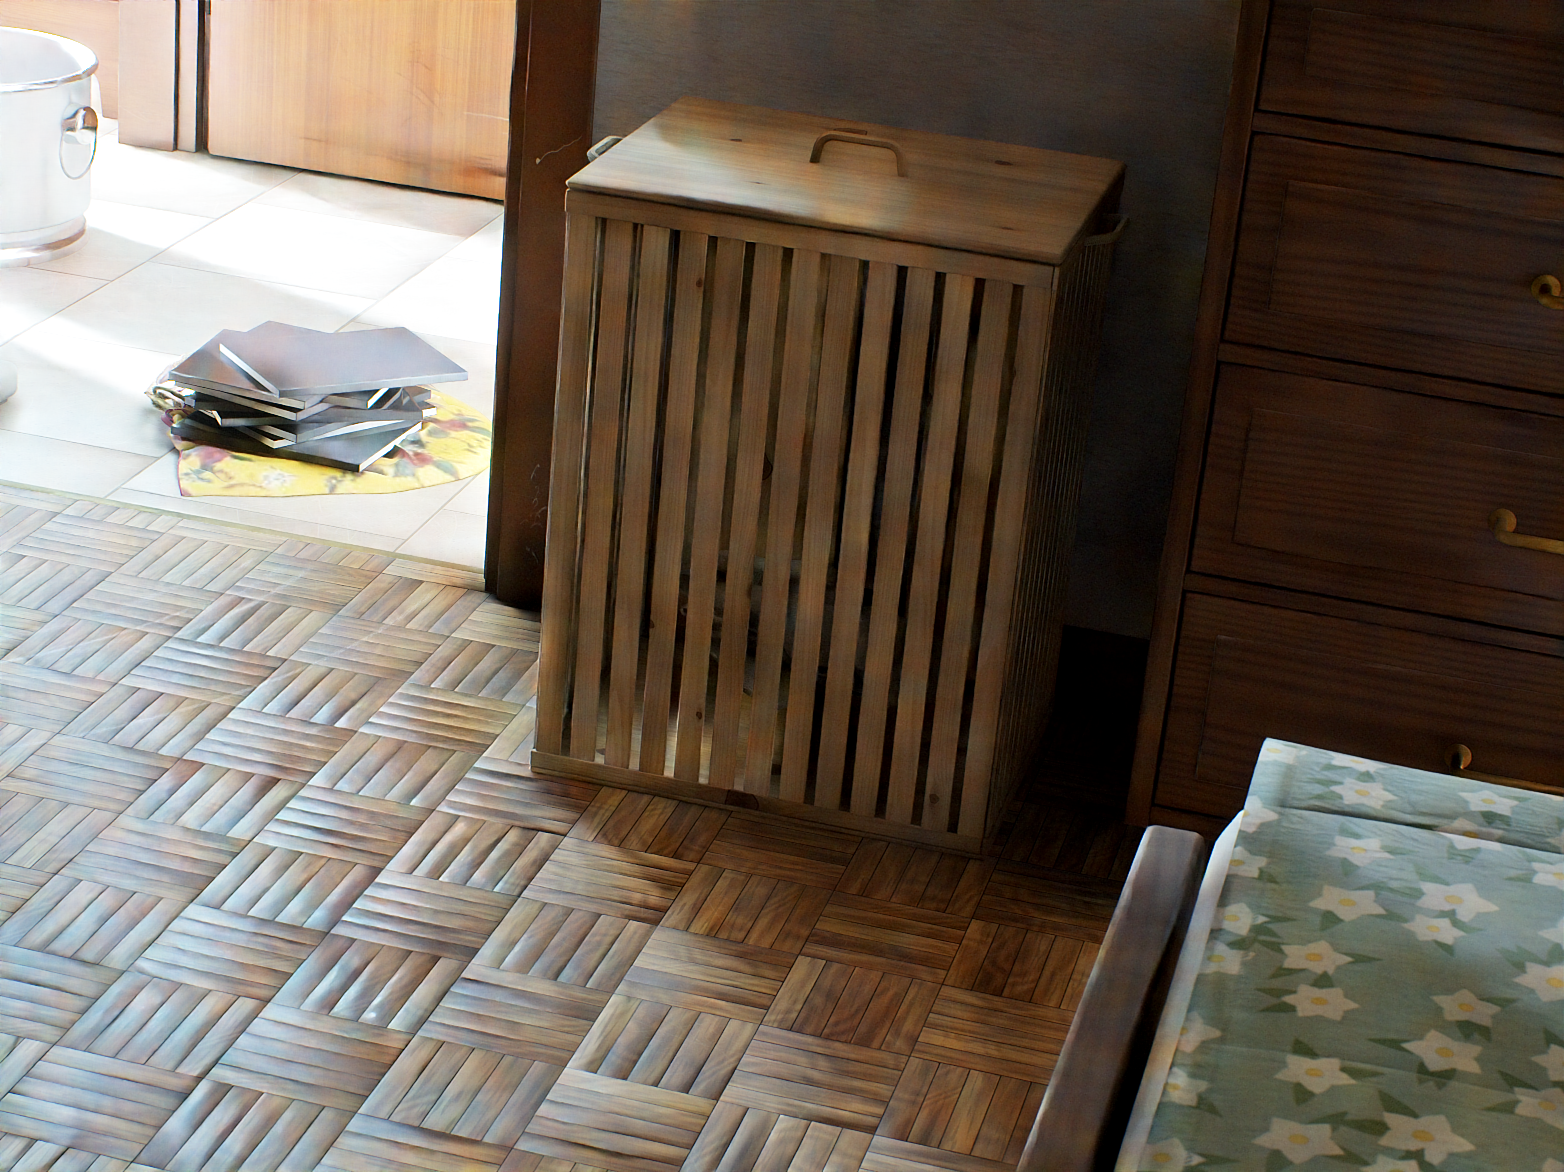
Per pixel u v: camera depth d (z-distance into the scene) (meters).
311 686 2.935
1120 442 2.951
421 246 4.286
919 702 2.685
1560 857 1.499
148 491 3.358
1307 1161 1.230
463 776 2.790
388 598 3.144
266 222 4.326
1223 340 2.388
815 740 2.908
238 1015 2.376
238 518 3.308
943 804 2.713
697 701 2.740
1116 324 2.911
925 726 2.959
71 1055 2.303
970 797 2.704
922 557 2.637
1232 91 2.309
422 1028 2.383
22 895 2.518
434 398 3.648
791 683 2.710
